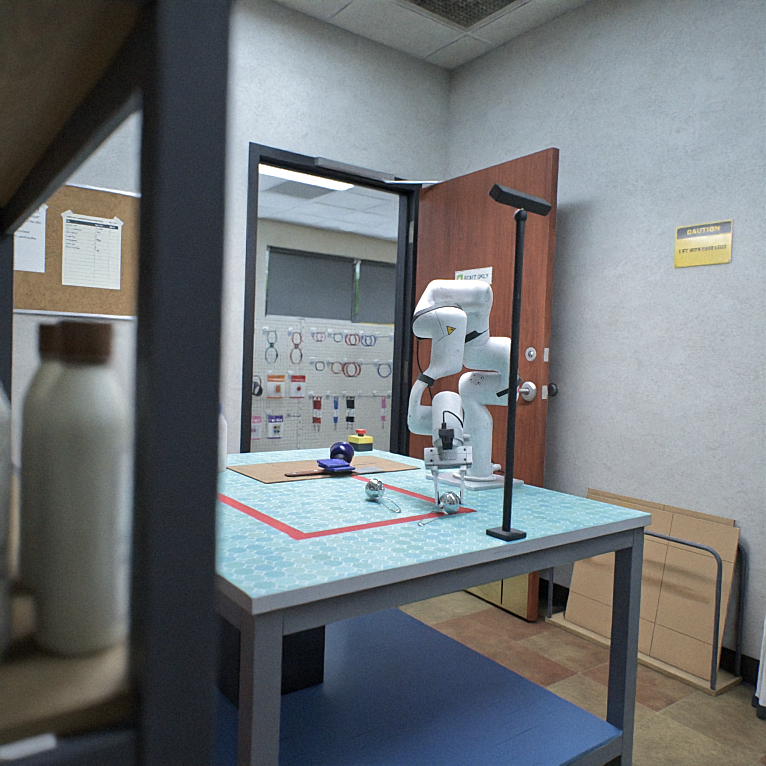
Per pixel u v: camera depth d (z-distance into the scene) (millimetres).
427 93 3558
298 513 1465
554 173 2730
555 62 3053
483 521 1456
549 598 2812
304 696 1689
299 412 4907
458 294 1726
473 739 1526
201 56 338
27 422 487
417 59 3505
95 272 2601
